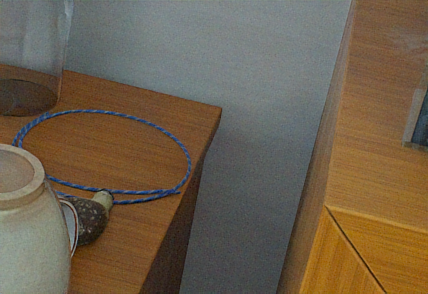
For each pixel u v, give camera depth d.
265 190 0.866
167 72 0.828
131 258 0.574
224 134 0.846
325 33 0.779
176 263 0.807
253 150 0.848
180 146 0.720
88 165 0.668
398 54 0.522
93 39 0.827
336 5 0.766
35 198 0.437
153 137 0.725
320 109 0.814
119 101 0.773
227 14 0.789
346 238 0.359
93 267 0.559
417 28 0.571
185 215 0.782
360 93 0.460
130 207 0.627
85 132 0.713
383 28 0.559
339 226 0.358
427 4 0.622
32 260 0.438
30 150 0.673
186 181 0.672
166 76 0.830
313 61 0.794
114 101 0.771
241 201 0.877
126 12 0.808
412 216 0.357
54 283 0.456
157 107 0.776
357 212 0.353
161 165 0.687
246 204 0.877
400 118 0.441
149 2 0.799
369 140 0.412
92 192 0.636
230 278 0.923
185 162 0.698
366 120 0.431
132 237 0.595
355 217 0.353
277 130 0.833
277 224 0.881
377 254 0.359
